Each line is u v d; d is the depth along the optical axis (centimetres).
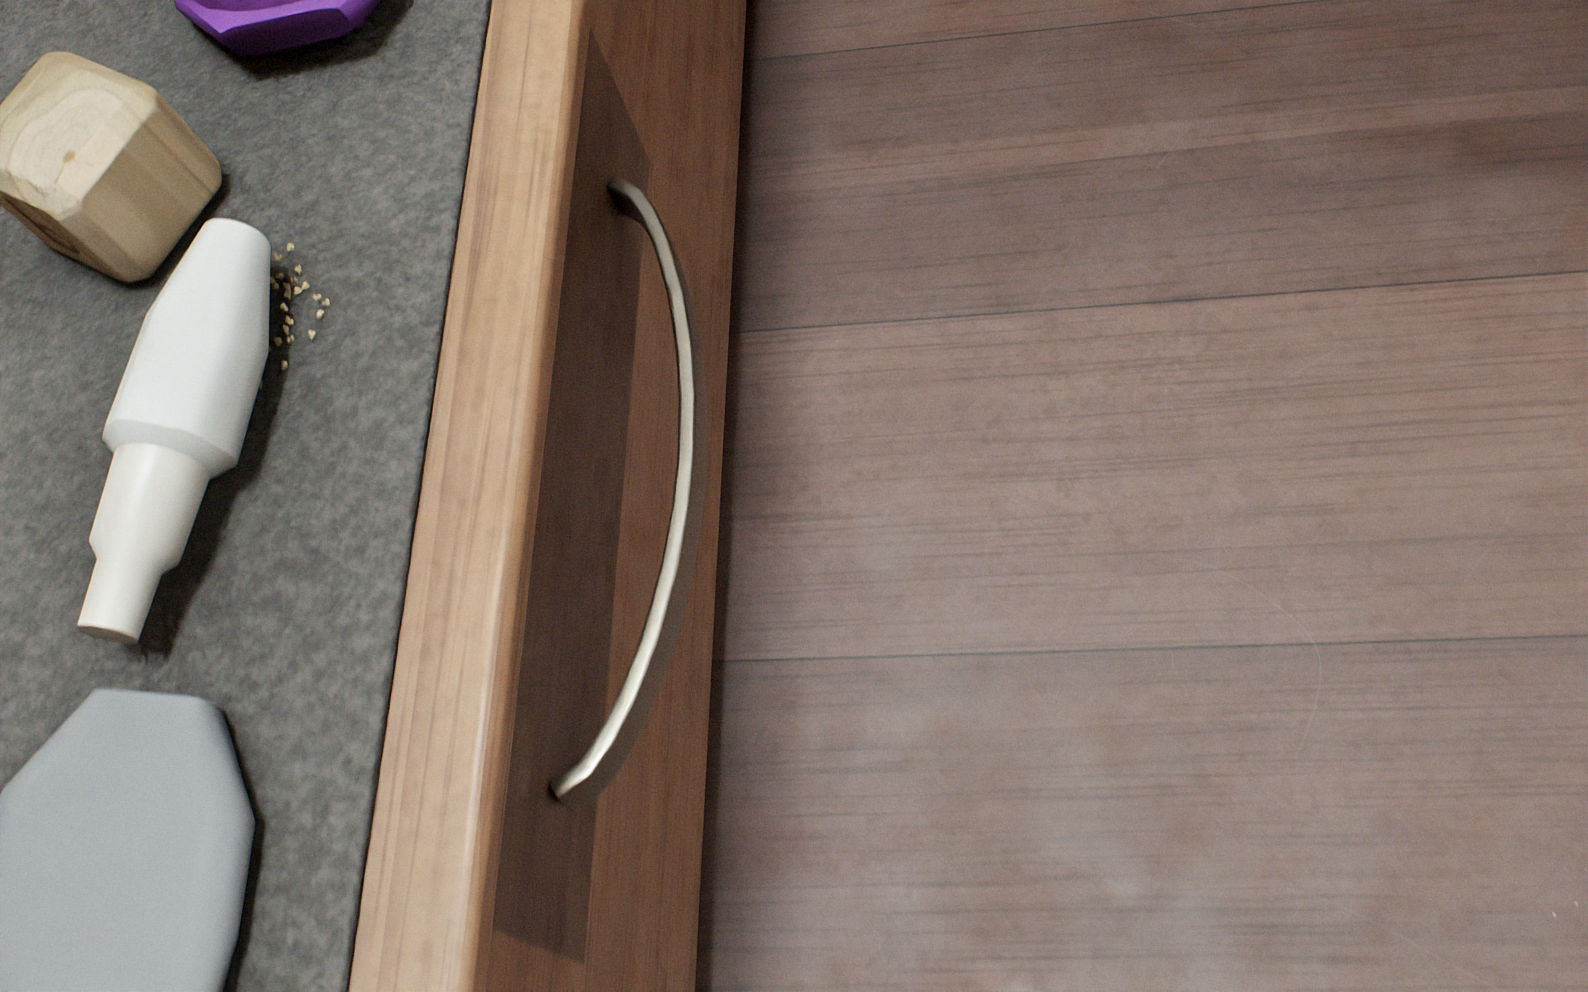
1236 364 63.5
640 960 47.6
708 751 60.7
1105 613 60.0
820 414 66.3
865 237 69.8
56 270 43.5
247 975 33.4
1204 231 66.6
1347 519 59.8
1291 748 56.4
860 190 71.0
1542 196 64.2
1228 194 67.1
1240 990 53.2
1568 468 59.0
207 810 34.0
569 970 41.0
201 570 38.2
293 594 37.4
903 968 55.7
